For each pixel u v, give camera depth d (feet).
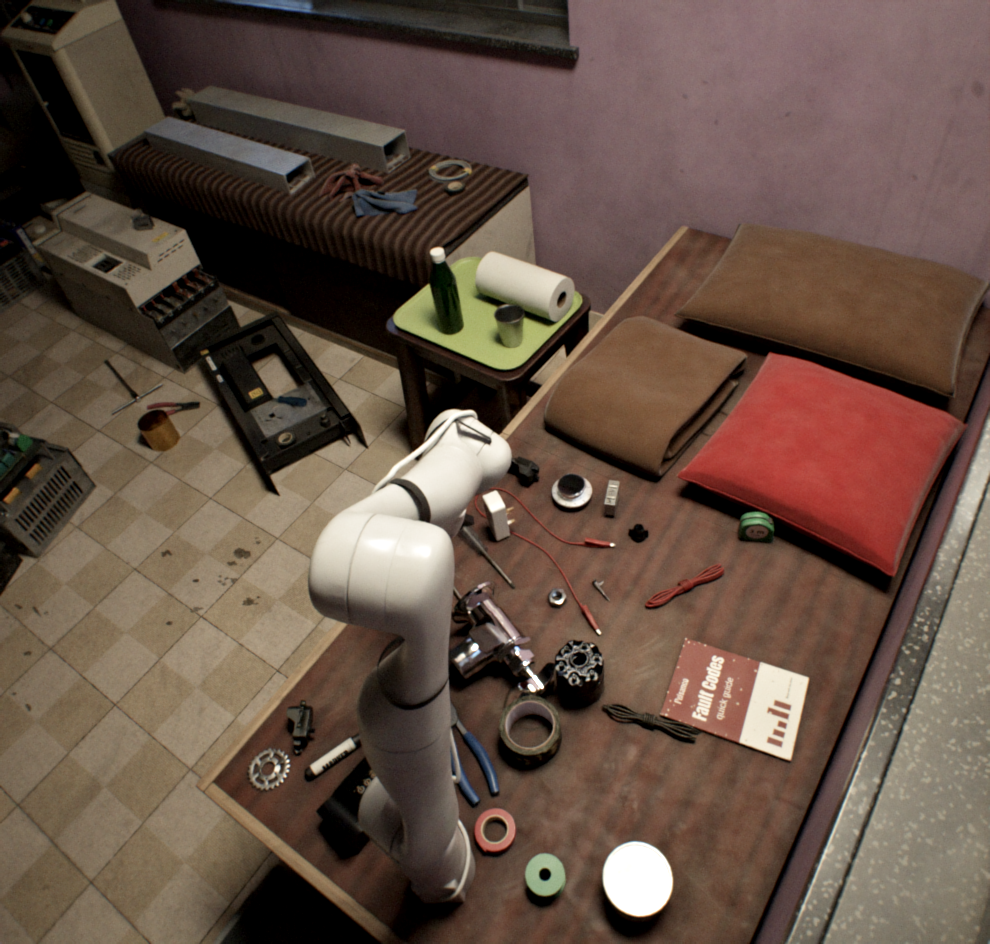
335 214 7.378
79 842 5.575
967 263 5.707
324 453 7.908
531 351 5.981
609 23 6.036
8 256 10.122
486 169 7.640
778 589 4.420
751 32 5.467
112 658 6.582
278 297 9.223
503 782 3.879
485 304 6.430
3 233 10.218
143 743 6.040
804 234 5.860
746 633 4.265
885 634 4.227
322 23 7.747
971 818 2.033
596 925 3.414
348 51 7.815
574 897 3.499
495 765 3.940
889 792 2.103
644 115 6.427
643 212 7.127
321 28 7.803
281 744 4.134
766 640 4.224
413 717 2.202
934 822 2.039
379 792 2.834
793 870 3.302
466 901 3.536
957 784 2.094
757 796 3.698
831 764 3.867
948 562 2.548
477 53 6.946
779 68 5.530
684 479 4.777
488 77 7.063
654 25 5.840
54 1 8.859
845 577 4.421
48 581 7.208
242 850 5.428
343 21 7.469
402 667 2.125
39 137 13.178
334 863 3.706
